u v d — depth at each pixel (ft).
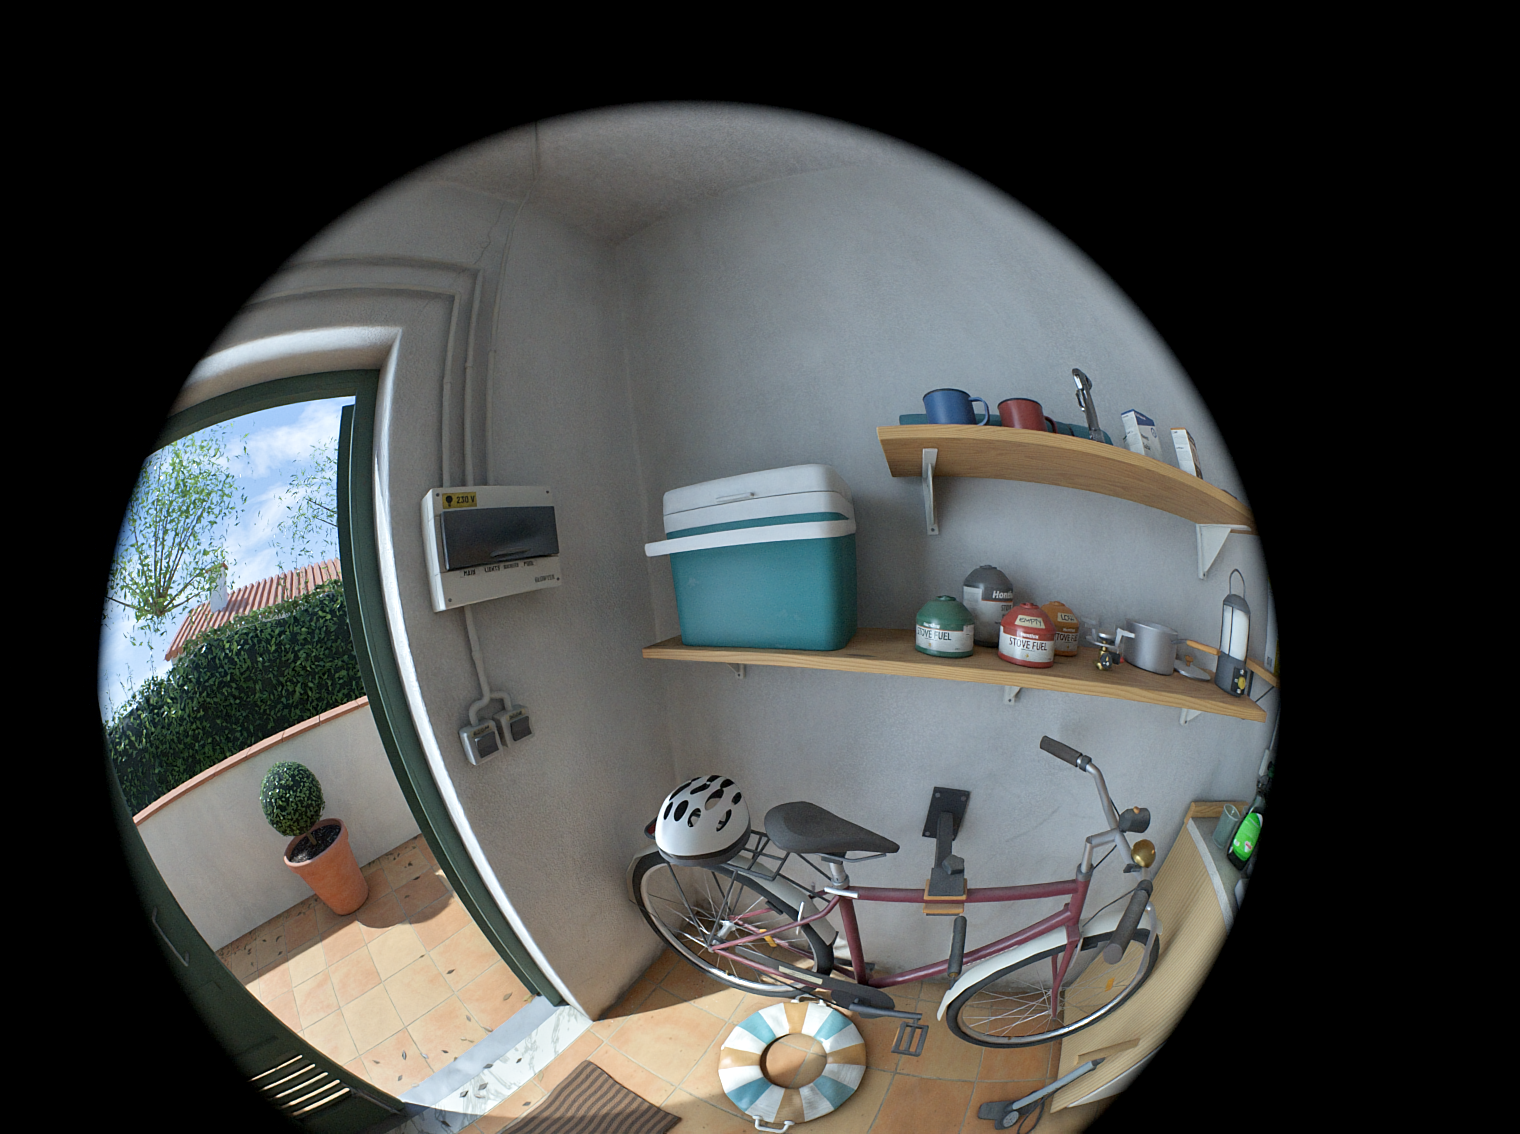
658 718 3.913
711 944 2.887
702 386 2.571
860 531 2.386
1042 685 1.251
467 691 2.173
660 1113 2.069
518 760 2.545
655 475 3.155
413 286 0.893
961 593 2.110
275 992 1.762
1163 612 1.026
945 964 1.778
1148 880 0.509
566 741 2.924
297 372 0.778
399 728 2.208
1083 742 1.739
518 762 2.545
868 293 1.474
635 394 2.923
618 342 2.658
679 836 2.251
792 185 0.944
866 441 2.100
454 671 2.082
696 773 4.095
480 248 1.097
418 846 6.556
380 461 1.522
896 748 2.756
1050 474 1.209
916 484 2.026
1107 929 0.910
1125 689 0.933
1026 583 1.786
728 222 1.522
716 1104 2.170
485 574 1.950
